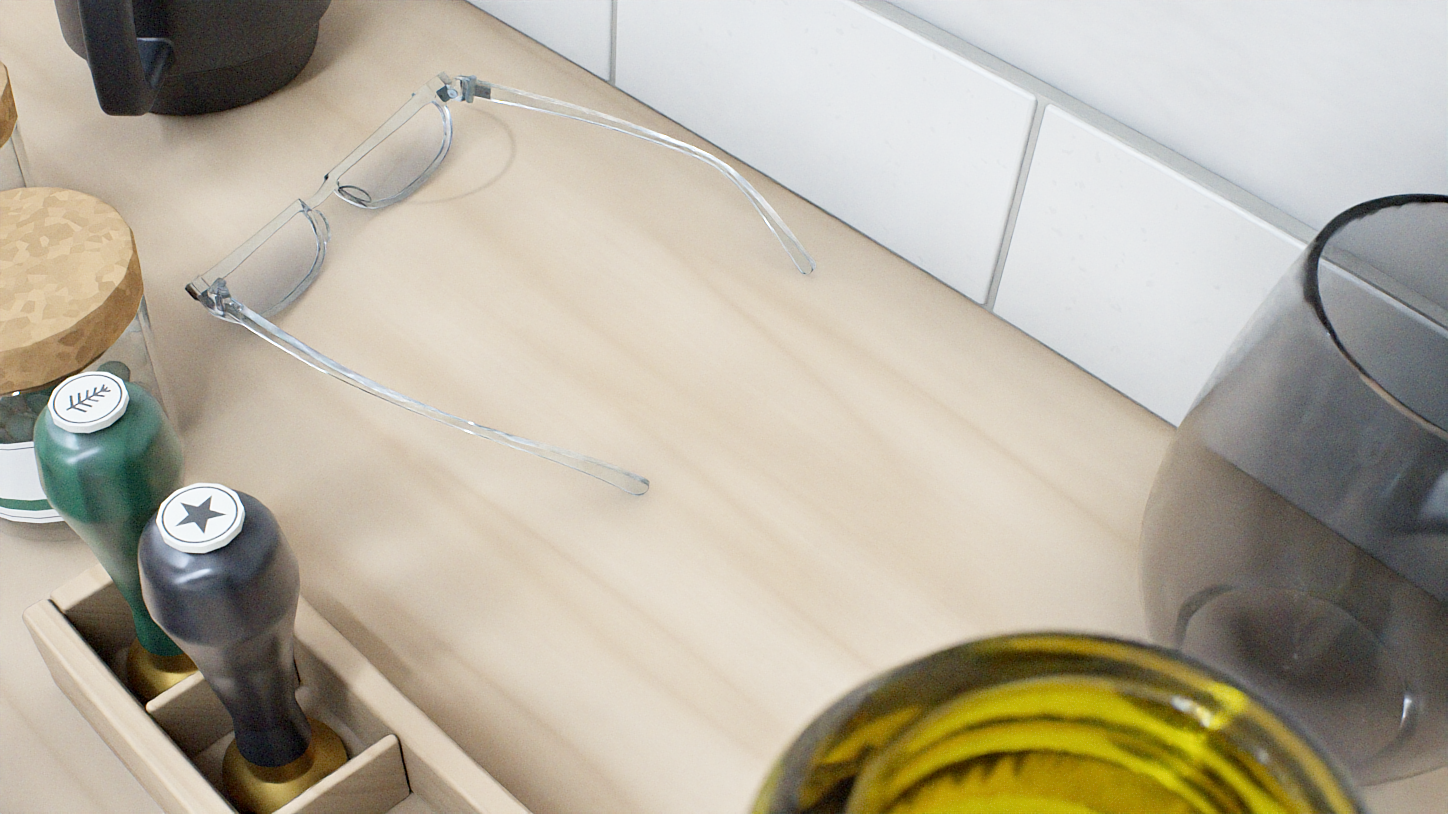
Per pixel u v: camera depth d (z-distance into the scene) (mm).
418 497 369
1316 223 341
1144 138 361
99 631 315
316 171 455
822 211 454
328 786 280
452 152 465
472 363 402
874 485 380
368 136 469
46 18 513
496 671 335
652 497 373
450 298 419
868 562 363
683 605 351
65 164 453
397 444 380
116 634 320
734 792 318
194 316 408
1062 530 373
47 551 350
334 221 439
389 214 443
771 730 329
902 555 365
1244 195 348
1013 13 371
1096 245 383
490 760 319
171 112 469
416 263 428
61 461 253
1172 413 396
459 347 406
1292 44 320
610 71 490
